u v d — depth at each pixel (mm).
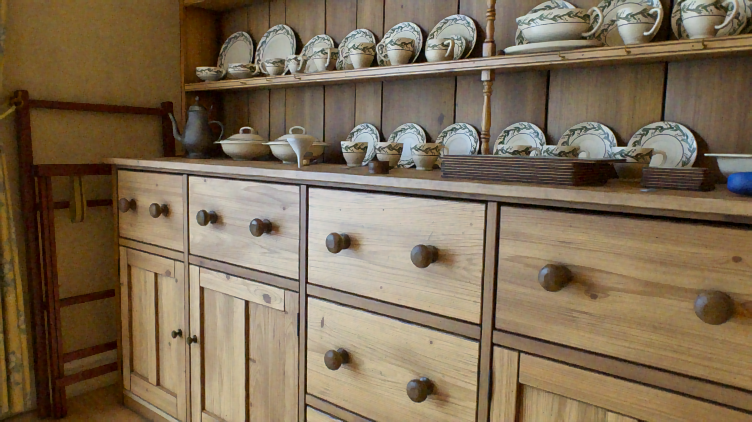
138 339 2073
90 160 2217
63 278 2176
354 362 1374
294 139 1487
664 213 910
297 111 2055
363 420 1366
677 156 1263
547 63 1282
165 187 1860
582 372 1017
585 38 1389
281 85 1999
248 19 2191
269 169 1481
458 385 1188
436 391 1225
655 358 937
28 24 2006
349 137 1883
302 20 2005
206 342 1793
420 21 1690
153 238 1932
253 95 2205
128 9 2283
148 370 2020
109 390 2291
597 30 1240
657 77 1294
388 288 1290
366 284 1331
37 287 2019
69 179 2082
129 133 2332
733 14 1060
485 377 1142
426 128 1705
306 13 1990
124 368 2134
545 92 1463
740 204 822
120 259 2091
